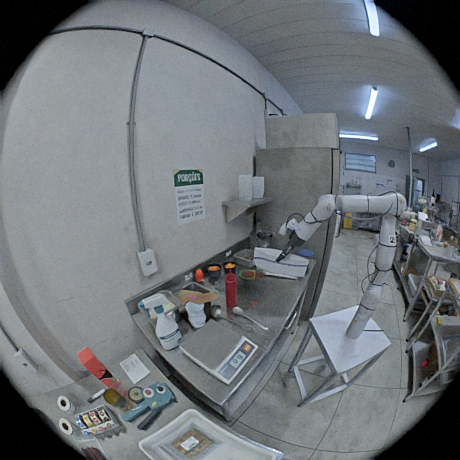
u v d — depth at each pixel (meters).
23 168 0.207
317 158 1.003
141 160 0.637
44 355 0.201
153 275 0.788
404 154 2.843
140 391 0.375
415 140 1.746
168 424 0.252
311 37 0.617
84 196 0.464
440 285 0.559
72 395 0.198
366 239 3.593
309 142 1.001
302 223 0.637
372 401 0.413
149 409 0.322
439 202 2.027
